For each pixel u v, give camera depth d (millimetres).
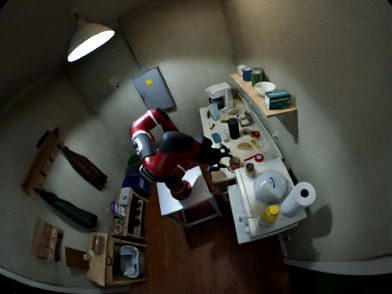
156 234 1736
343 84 258
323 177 502
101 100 1631
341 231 323
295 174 820
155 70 1391
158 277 1272
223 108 1679
